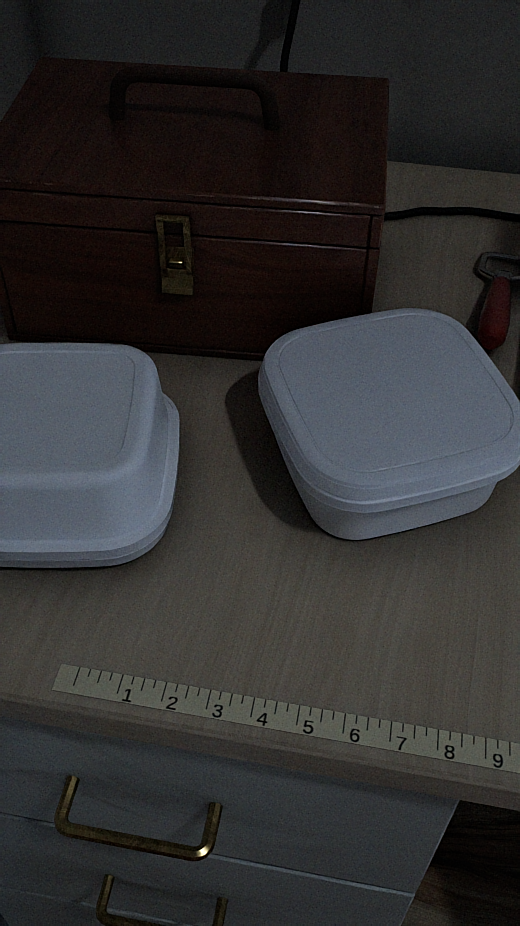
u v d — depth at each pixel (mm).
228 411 623
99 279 617
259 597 521
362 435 513
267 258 589
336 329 578
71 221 584
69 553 509
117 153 589
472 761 456
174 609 515
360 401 531
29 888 812
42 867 753
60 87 650
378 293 714
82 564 520
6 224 592
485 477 512
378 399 532
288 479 582
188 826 611
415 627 508
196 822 602
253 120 620
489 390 541
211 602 518
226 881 688
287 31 706
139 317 639
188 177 570
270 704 475
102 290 624
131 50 850
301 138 604
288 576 531
